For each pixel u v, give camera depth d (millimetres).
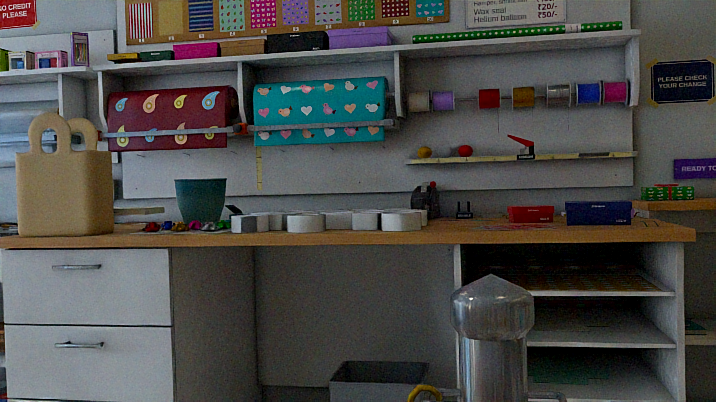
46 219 2107
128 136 2665
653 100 2473
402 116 2523
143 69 2676
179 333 2068
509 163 2560
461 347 511
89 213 2088
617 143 2484
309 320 2685
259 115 2584
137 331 2041
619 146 2483
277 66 2692
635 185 2495
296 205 2745
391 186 2648
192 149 2803
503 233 1806
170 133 2630
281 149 2730
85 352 2076
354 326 2651
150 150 2673
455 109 2593
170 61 2596
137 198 2878
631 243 2341
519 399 497
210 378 2282
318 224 1981
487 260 2375
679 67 2453
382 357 2633
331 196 2716
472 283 514
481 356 495
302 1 2689
